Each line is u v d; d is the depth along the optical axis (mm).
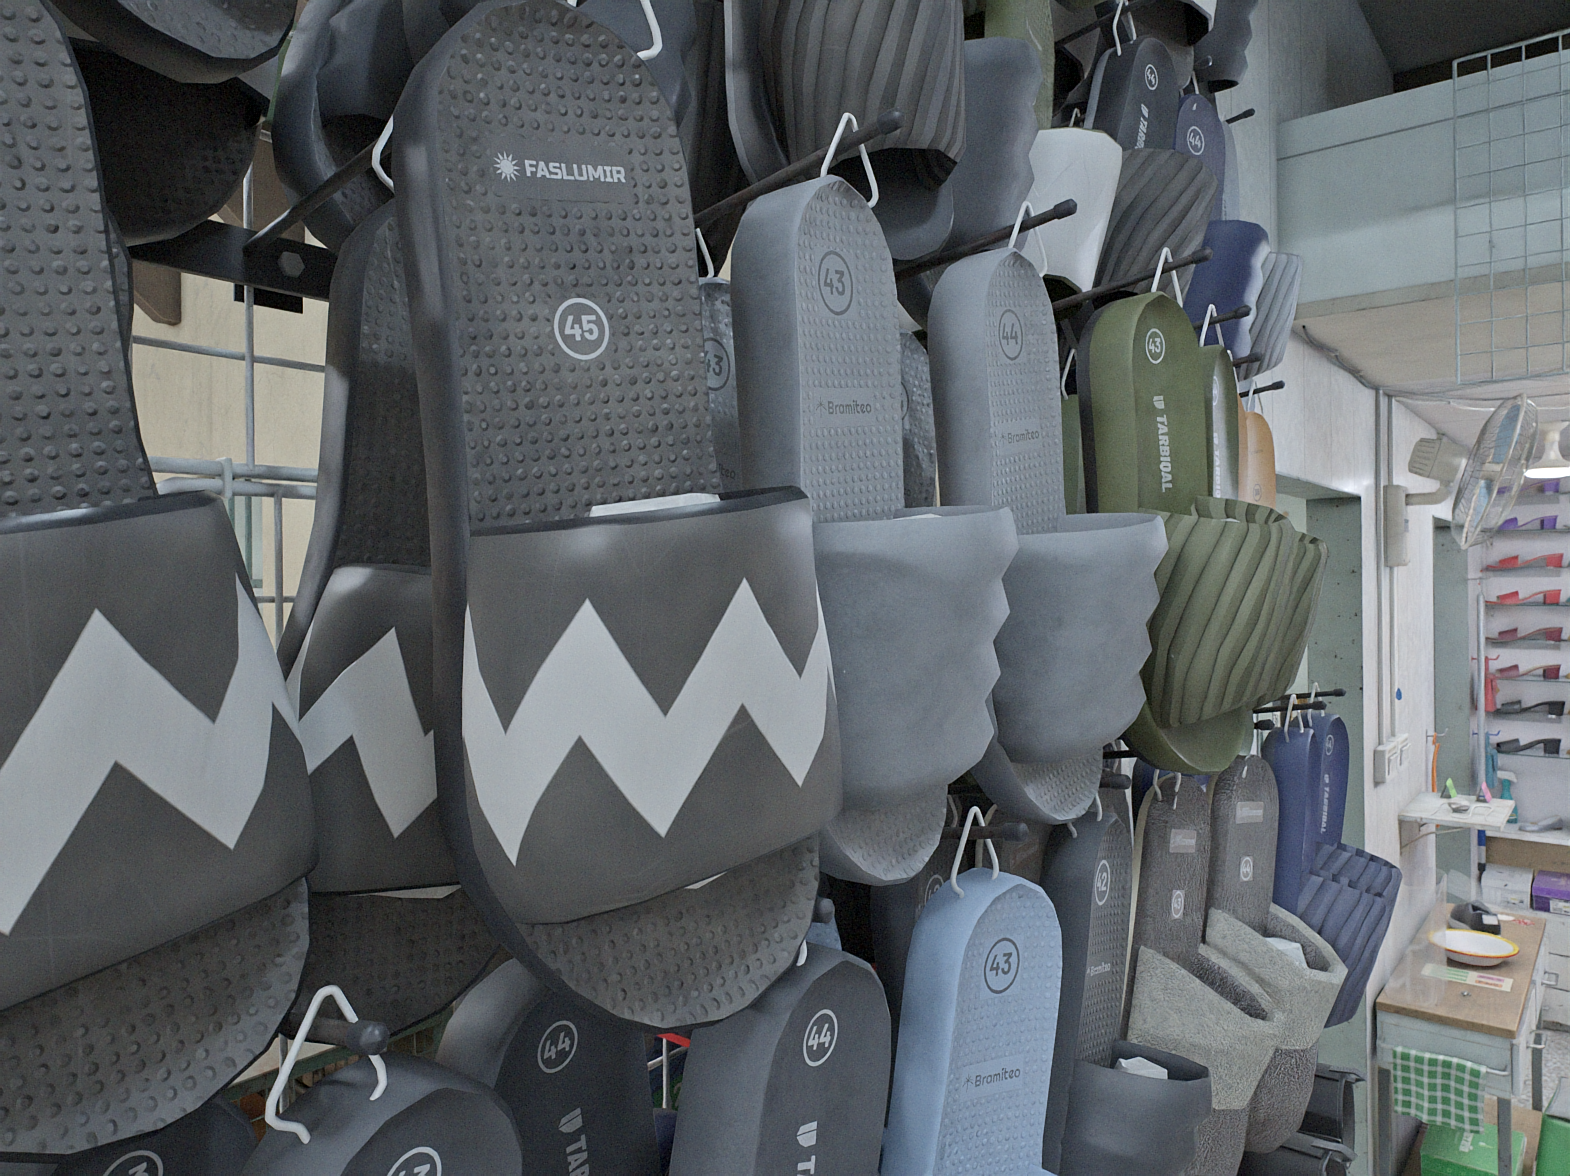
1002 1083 491
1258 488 1008
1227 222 929
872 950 731
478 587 275
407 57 443
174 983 278
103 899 227
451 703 290
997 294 522
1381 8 2737
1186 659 598
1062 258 726
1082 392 624
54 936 222
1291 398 2160
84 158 257
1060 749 512
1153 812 715
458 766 287
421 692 327
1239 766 820
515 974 428
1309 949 817
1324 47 2414
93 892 225
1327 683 2726
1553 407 3172
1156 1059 615
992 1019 487
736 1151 357
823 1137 393
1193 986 668
